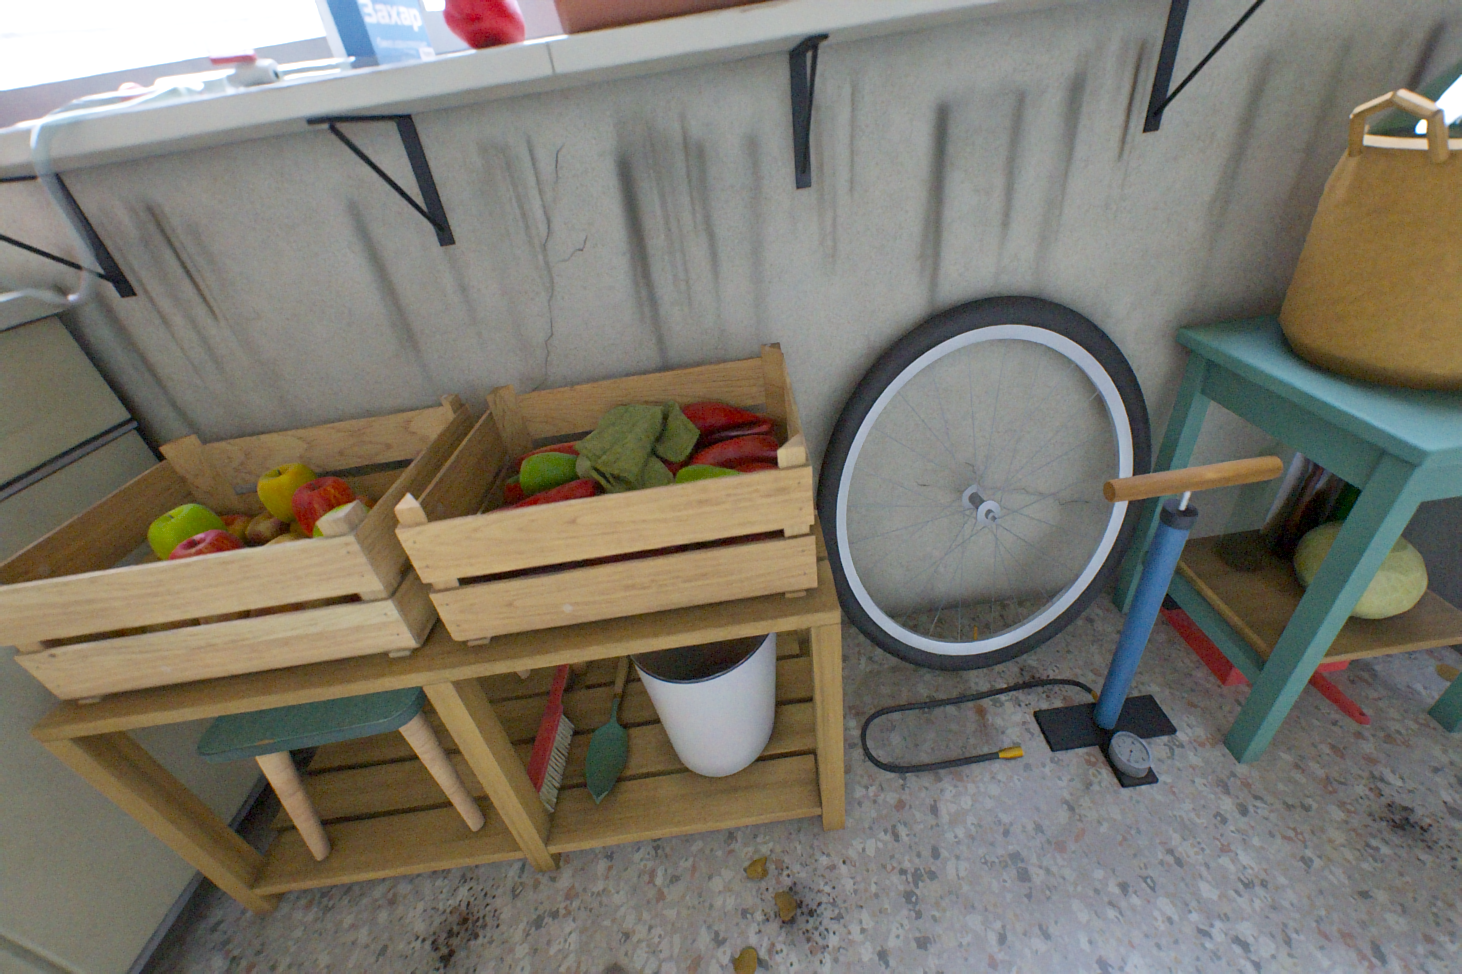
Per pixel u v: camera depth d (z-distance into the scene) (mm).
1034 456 1028
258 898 876
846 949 762
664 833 856
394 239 775
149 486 788
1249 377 772
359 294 808
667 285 830
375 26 546
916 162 769
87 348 822
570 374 890
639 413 786
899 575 1156
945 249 830
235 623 630
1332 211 686
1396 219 616
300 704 764
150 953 804
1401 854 765
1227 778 871
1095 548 1014
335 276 794
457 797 851
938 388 945
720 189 770
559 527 591
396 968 814
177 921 892
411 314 827
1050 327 858
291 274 789
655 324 859
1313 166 805
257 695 651
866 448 996
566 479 721
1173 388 975
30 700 707
